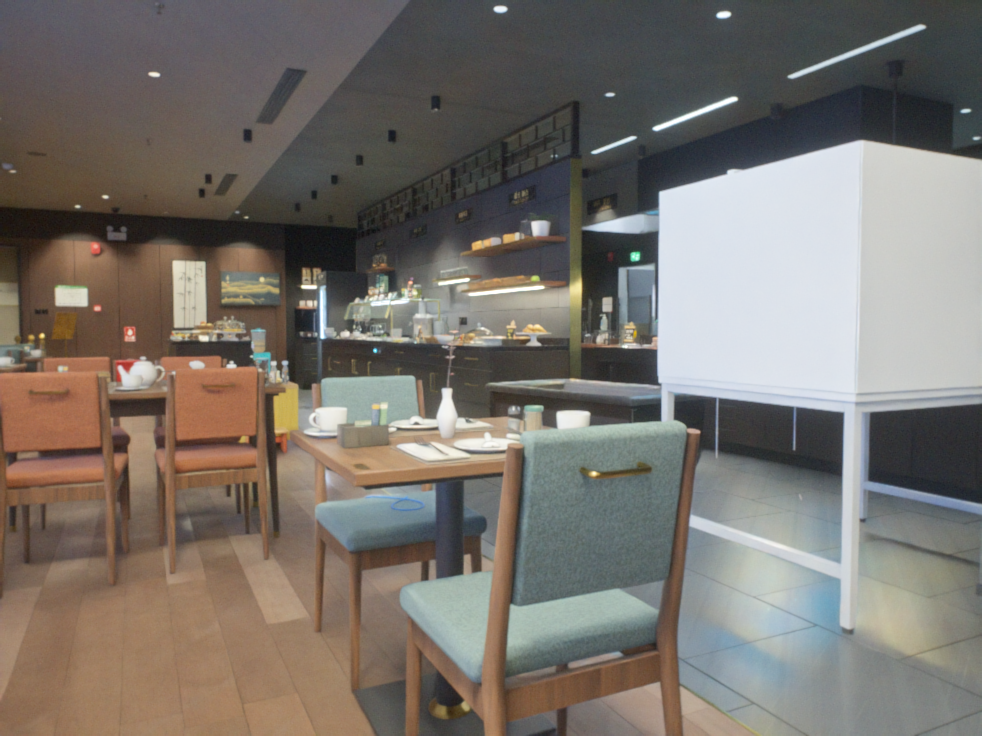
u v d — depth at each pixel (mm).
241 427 3249
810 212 2570
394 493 4632
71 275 11402
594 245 13341
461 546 1933
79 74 5265
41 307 11246
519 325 6736
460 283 7936
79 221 11417
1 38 4611
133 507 4274
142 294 11849
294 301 12908
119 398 3289
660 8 4185
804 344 2605
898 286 2498
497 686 1264
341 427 1790
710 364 3030
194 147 7391
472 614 1470
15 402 2814
